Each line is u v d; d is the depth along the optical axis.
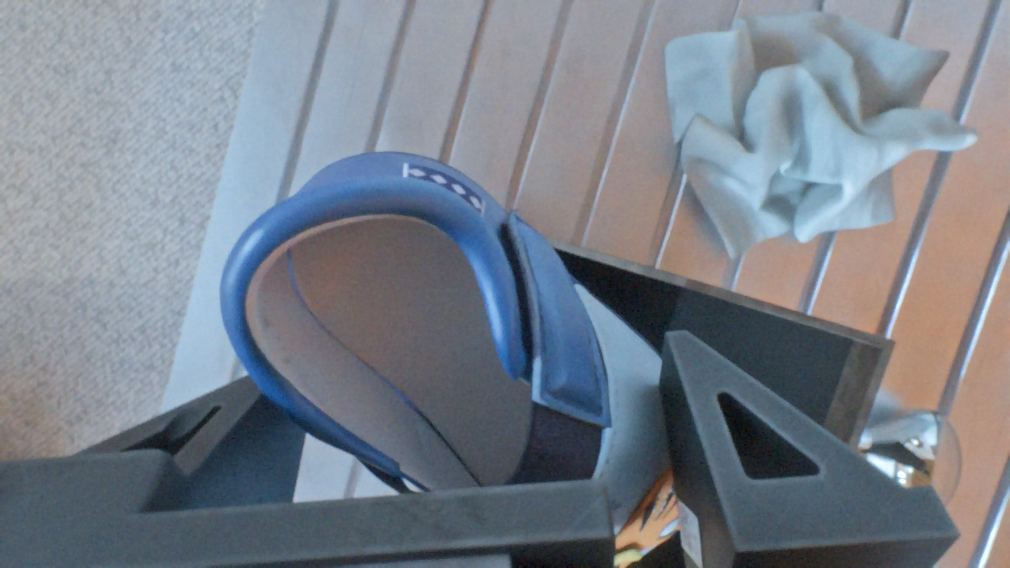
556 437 0.104
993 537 0.493
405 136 0.519
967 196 0.481
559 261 0.122
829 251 0.494
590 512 0.072
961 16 0.475
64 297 1.339
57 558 0.073
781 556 0.094
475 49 0.521
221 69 1.280
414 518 0.073
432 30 0.512
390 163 0.119
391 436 0.132
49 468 0.082
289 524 0.074
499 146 0.512
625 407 0.122
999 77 0.475
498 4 0.506
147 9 1.288
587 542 0.071
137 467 0.081
